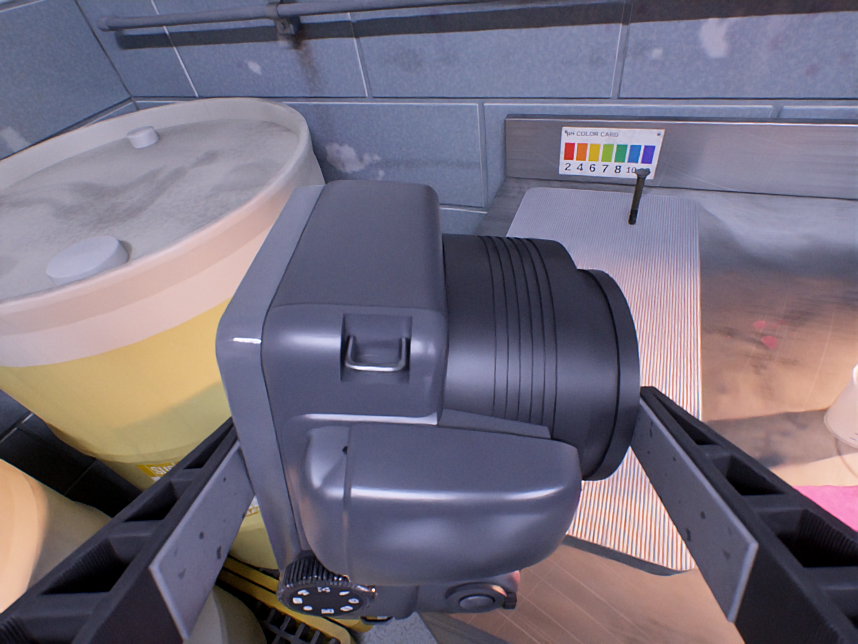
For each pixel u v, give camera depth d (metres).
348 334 0.068
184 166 0.717
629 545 0.340
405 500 0.066
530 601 0.326
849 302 0.480
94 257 0.510
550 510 0.070
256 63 0.818
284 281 0.073
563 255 0.092
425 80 0.725
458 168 0.816
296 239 0.085
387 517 0.066
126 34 0.880
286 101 0.856
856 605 0.050
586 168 0.701
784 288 0.506
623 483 0.373
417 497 0.066
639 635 0.303
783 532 0.062
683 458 0.072
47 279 0.531
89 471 1.052
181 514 0.067
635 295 0.524
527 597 0.328
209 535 0.072
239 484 0.083
